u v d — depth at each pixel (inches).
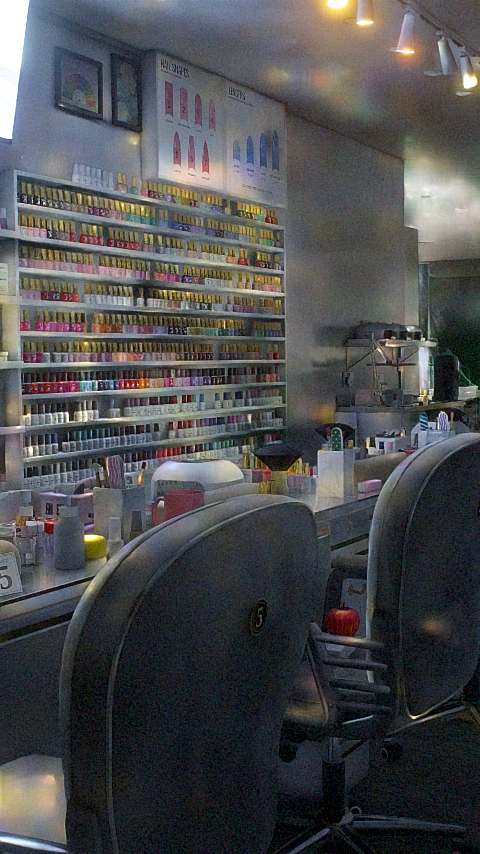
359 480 118.42
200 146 189.19
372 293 264.61
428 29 167.88
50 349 160.77
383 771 114.86
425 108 221.91
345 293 250.99
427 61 186.32
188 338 188.30
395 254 276.99
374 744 123.08
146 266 178.59
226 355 200.66
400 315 280.69
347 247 251.49
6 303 148.89
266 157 209.88
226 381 200.47
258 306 215.14
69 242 159.76
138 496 80.45
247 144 203.40
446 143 258.65
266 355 215.58
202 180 189.99
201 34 169.41
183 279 187.97
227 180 197.35
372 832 90.77
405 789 109.86
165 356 182.96
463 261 564.64
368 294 262.51
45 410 157.25
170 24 164.04
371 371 264.98
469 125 238.54
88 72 166.65
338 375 248.54
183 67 183.97
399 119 232.10
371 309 264.26
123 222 171.21
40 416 155.88
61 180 157.81
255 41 173.60
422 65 188.89
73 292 162.15
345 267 250.73
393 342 248.68
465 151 268.91
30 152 156.11
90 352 166.28
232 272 206.13
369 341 239.91
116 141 173.90
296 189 228.67
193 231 189.84
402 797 107.83
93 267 165.40
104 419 168.39
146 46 175.48
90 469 166.04
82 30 164.09
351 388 254.92
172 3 154.24
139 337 175.66
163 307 182.78
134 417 174.91
